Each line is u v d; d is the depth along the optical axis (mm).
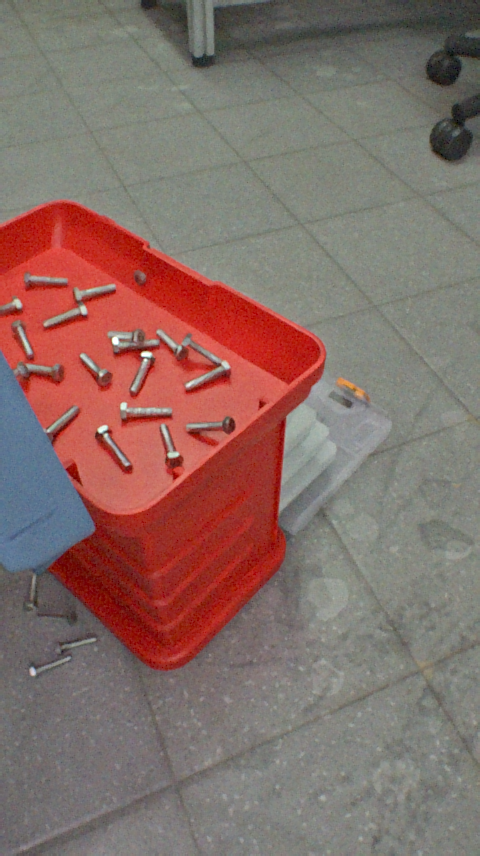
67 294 492
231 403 418
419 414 675
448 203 952
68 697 484
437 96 1204
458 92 1217
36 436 232
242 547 492
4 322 471
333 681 493
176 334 462
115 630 502
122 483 376
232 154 1048
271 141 1079
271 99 1190
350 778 449
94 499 329
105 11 1518
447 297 804
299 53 1344
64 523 276
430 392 696
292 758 457
